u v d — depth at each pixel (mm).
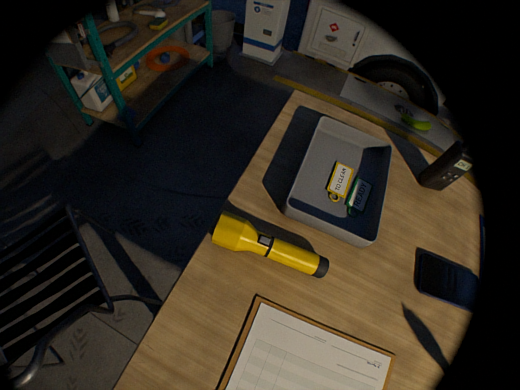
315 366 293
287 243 324
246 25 1539
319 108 464
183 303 323
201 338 307
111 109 1340
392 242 361
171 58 1530
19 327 638
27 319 651
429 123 1479
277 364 293
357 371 290
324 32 1641
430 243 362
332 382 285
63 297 679
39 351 296
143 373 290
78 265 698
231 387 283
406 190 398
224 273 339
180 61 1507
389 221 375
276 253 317
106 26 1073
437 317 318
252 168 405
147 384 285
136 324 1048
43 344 312
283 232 364
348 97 1622
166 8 1187
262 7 1366
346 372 289
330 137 432
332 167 407
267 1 1312
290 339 305
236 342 306
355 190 388
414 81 1587
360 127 450
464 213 386
